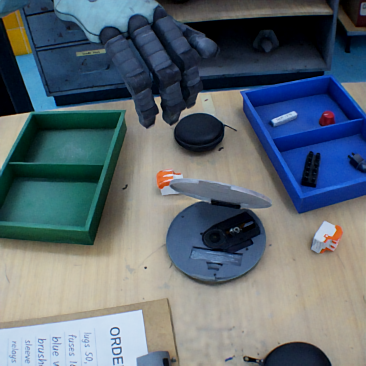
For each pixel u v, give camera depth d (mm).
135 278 553
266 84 2207
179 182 519
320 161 647
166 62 408
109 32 400
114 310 520
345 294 509
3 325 512
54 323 510
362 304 497
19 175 688
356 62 2308
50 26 1866
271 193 630
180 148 710
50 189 667
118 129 693
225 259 550
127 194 652
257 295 522
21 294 547
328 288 518
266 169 663
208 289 534
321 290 517
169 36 417
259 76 2169
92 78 2092
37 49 1947
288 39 2304
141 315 511
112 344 488
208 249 568
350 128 680
